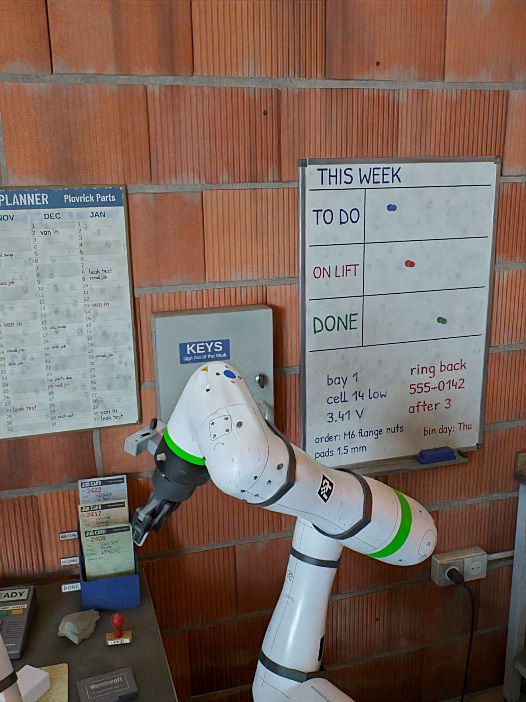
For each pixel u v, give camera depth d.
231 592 2.049
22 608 1.658
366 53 1.789
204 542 1.986
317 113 1.787
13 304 1.669
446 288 2.004
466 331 2.058
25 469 1.781
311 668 1.372
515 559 2.279
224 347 1.774
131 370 1.793
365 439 2.043
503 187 1.998
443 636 2.337
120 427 1.830
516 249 2.060
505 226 2.031
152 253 1.747
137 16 1.609
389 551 1.175
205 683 2.098
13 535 1.813
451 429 2.125
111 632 1.639
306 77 1.757
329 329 1.925
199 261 1.787
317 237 1.851
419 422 2.085
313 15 1.726
